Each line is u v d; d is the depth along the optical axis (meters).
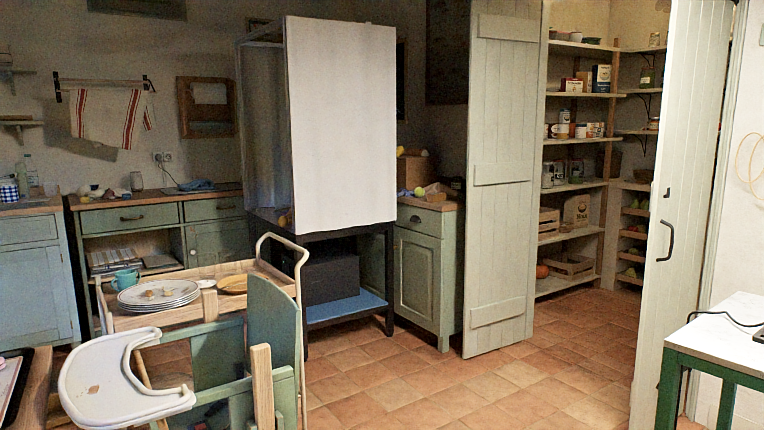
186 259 3.230
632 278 3.692
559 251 4.114
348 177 2.700
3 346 2.658
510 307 2.842
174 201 3.127
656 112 3.762
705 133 1.909
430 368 2.684
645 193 3.869
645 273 1.819
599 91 3.572
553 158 3.873
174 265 3.250
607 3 3.935
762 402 1.968
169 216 3.119
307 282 2.937
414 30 3.505
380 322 3.297
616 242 3.762
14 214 2.574
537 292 3.485
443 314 2.804
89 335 3.148
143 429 1.671
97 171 3.271
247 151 3.270
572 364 2.710
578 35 3.324
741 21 1.861
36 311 2.723
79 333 2.852
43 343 2.761
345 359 2.796
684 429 2.140
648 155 3.853
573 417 2.240
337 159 2.637
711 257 2.048
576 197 3.706
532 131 2.722
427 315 2.910
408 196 2.961
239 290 1.718
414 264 2.948
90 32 3.125
